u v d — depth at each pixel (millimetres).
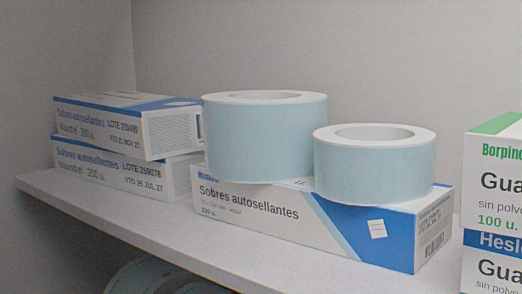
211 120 370
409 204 348
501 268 286
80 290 632
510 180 262
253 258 351
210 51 591
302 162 396
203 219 422
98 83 626
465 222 279
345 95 511
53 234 586
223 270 330
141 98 517
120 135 441
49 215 578
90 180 508
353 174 333
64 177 517
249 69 566
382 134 416
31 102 536
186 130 461
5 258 522
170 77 642
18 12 500
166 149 442
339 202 343
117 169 480
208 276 341
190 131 466
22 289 547
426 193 369
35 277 564
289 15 520
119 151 449
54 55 556
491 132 269
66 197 448
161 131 434
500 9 416
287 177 388
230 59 578
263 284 314
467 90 448
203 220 420
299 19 515
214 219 424
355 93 504
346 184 336
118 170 479
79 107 483
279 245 379
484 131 271
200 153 488
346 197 339
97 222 411
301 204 371
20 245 541
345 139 346
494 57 429
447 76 453
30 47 524
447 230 402
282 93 452
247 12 548
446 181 480
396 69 476
